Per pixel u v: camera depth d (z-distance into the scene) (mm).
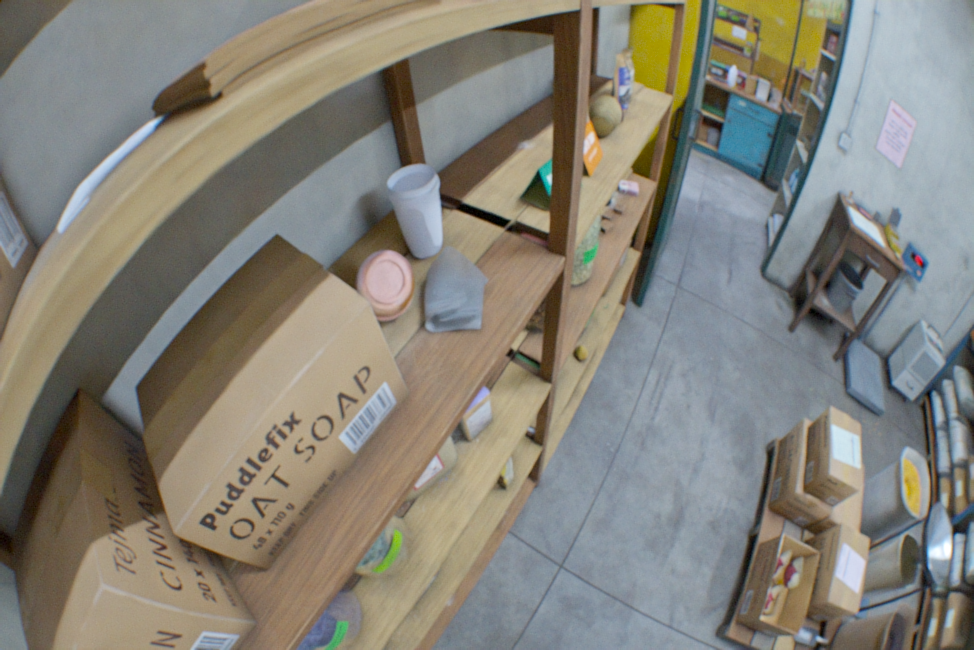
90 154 193
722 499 1443
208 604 238
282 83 125
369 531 373
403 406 466
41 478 142
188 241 382
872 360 1614
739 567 1232
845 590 713
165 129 152
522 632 1237
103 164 131
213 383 298
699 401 1765
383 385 417
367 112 577
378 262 511
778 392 1718
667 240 2536
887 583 605
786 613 922
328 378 332
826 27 1159
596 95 1098
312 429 336
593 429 1749
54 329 61
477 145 882
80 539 123
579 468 1641
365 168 634
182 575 232
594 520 1490
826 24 1133
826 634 798
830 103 1173
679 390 1819
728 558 1271
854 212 1281
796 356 1838
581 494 1567
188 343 334
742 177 3140
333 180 582
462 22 199
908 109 703
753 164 3023
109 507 179
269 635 290
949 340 996
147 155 112
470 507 751
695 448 1619
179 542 271
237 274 396
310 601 321
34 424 169
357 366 364
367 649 570
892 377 1478
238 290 377
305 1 364
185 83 133
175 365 316
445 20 187
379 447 434
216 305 366
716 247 2473
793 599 931
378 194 692
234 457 255
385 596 641
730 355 1908
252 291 372
